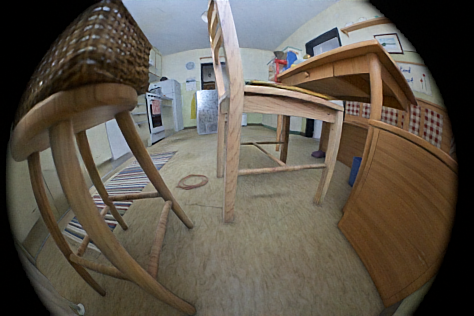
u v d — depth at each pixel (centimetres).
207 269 31.1
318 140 201.4
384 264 13.5
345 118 113.8
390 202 16.9
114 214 33.6
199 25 124.3
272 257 33.8
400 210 12.9
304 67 50.9
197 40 185.6
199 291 24.9
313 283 23.6
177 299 16.8
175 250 36.1
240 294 24.4
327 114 33.3
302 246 35.6
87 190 8.6
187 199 60.8
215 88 438.7
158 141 213.2
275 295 23.1
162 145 178.1
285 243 37.8
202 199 60.8
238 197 61.6
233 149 34.4
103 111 10.9
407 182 11.1
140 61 11.9
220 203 58.0
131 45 7.7
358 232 28.3
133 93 13.4
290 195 61.2
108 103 9.1
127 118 18.5
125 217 47.2
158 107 173.5
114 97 9.4
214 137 201.0
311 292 21.4
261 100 29.5
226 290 25.5
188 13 79.5
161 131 205.9
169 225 45.8
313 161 103.3
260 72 286.1
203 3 59.3
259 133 231.1
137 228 42.5
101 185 26.5
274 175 80.5
